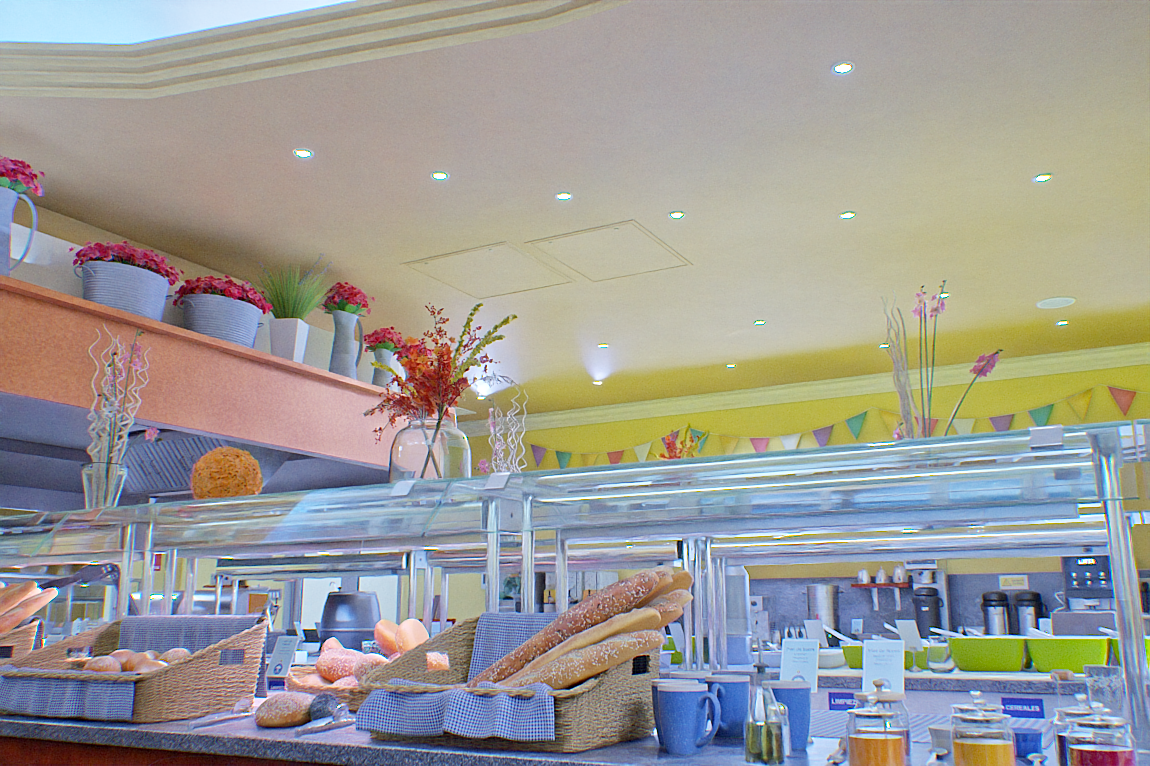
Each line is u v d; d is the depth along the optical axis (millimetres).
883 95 3584
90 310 3921
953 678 3366
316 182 4278
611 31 3187
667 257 5174
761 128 3822
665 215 4643
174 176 4215
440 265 5278
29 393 3708
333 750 1930
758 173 4209
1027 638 3685
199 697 2432
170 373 4265
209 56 3446
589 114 3711
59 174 4192
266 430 4701
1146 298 5882
